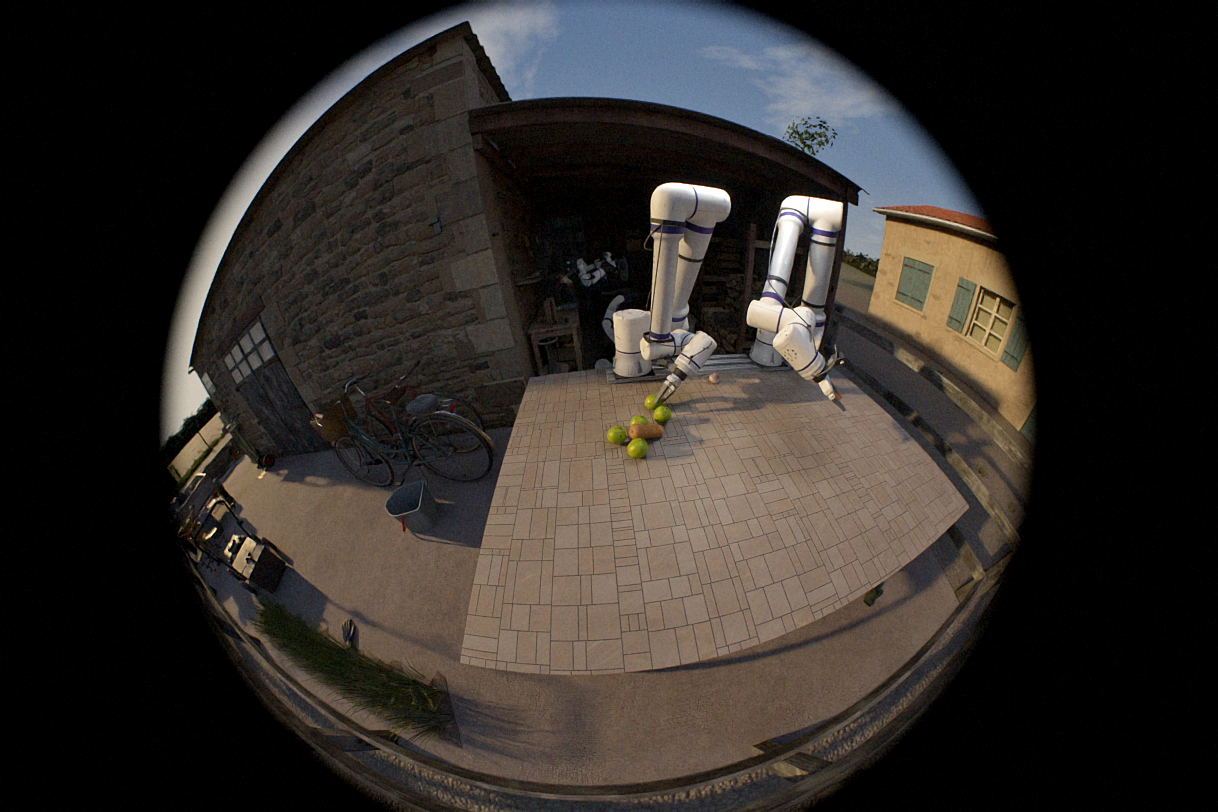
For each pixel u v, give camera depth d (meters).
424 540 1.560
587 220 4.364
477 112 0.858
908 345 3.629
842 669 0.613
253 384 1.691
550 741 0.639
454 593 1.264
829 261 0.707
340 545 1.457
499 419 2.471
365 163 0.875
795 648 0.809
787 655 0.796
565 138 1.461
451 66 0.555
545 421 1.080
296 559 1.258
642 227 4.495
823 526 0.554
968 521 0.753
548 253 3.864
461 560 1.447
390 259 1.416
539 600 0.530
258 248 0.857
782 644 0.850
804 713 0.525
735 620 0.435
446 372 2.106
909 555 0.378
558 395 1.230
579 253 3.908
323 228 1.069
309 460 2.433
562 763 0.548
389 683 0.743
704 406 1.051
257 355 1.503
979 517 0.694
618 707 0.773
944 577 0.623
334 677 0.607
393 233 1.301
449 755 0.501
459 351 1.984
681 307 1.031
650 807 0.337
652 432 0.888
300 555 1.300
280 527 1.500
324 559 1.325
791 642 0.841
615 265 2.425
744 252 2.833
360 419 2.305
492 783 0.338
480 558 0.622
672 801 0.348
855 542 0.483
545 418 1.097
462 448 2.261
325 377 1.920
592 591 0.542
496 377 2.174
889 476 0.601
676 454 0.860
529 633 0.466
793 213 0.653
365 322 1.682
